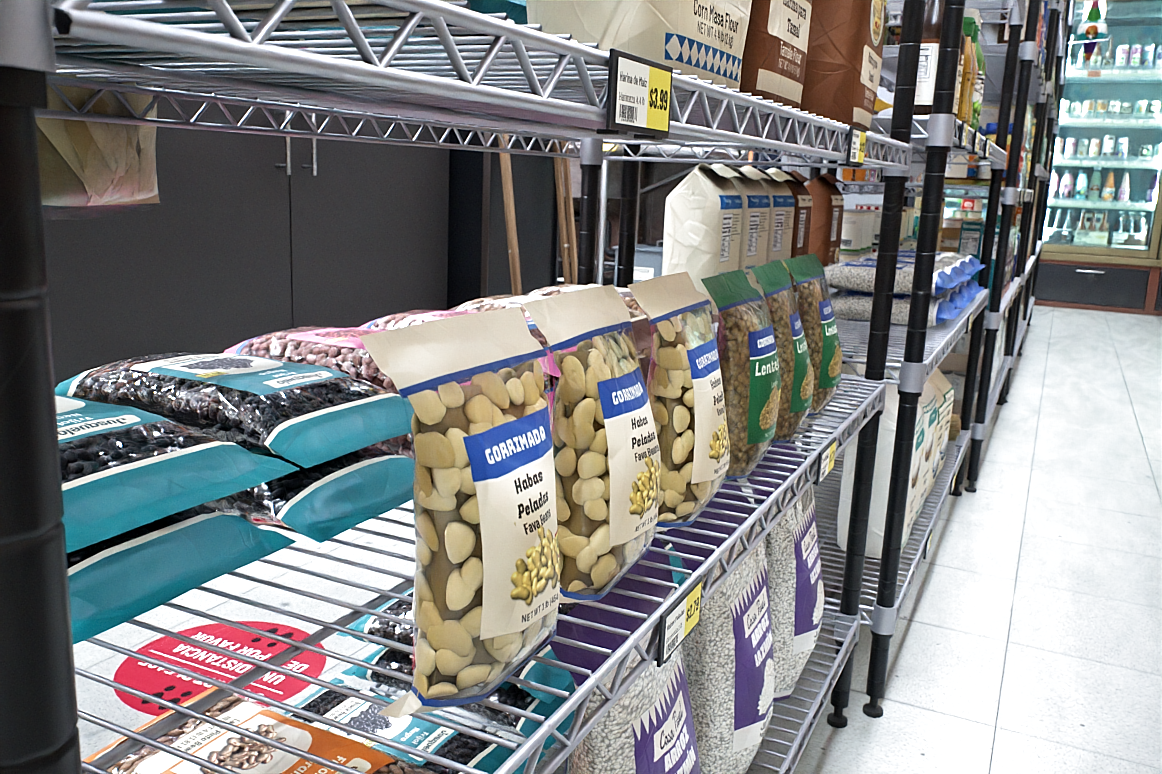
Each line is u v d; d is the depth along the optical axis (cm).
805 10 76.9
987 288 235.9
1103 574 199.4
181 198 217.8
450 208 319.3
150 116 77.1
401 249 292.8
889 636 139.0
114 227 203.4
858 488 131.6
